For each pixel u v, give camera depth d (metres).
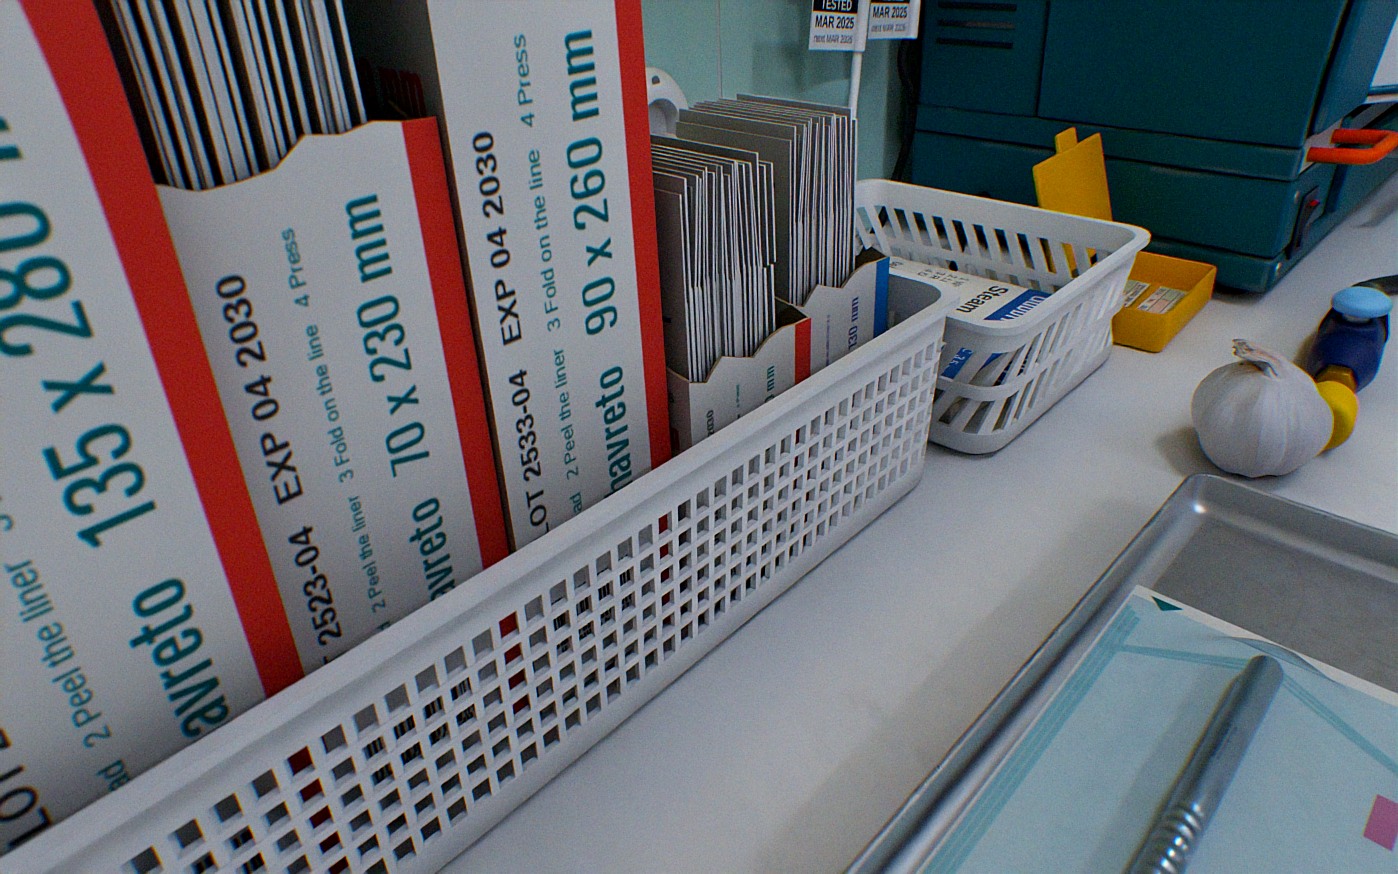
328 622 0.224
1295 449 0.361
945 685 0.295
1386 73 0.520
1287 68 0.476
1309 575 0.316
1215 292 0.549
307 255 0.195
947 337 0.387
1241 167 0.505
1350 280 0.553
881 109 0.649
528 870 0.247
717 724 0.286
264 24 0.180
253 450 0.199
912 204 0.541
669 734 0.284
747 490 0.293
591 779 0.271
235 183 0.181
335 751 0.207
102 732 0.180
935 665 0.302
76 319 0.157
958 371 0.420
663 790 0.266
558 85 0.226
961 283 0.510
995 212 0.506
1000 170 0.606
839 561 0.351
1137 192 0.549
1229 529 0.340
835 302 0.349
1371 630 0.293
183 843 0.199
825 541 0.342
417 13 0.201
